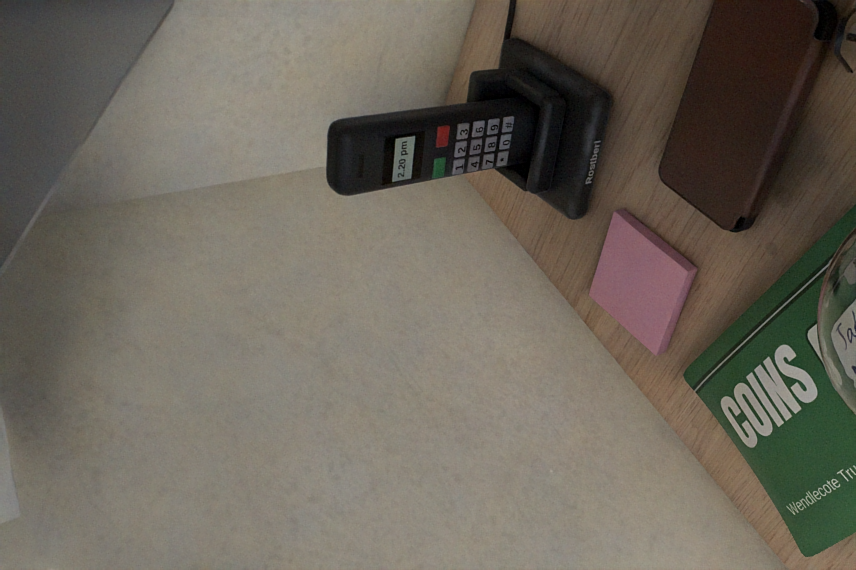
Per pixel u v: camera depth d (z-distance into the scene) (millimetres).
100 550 448
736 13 497
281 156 670
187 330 557
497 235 741
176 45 542
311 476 528
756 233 552
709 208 551
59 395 492
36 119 405
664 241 607
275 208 657
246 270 608
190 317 564
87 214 581
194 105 584
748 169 522
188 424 515
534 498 585
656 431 670
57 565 434
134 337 537
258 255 621
